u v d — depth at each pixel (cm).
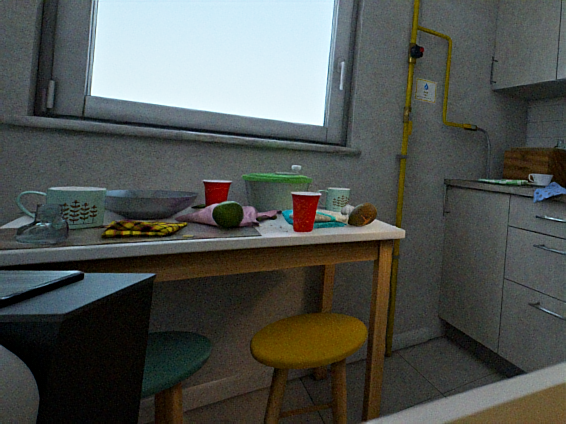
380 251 118.1
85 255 74.0
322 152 162.5
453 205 201.7
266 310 150.4
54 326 47.5
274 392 93.7
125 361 59.4
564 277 143.3
